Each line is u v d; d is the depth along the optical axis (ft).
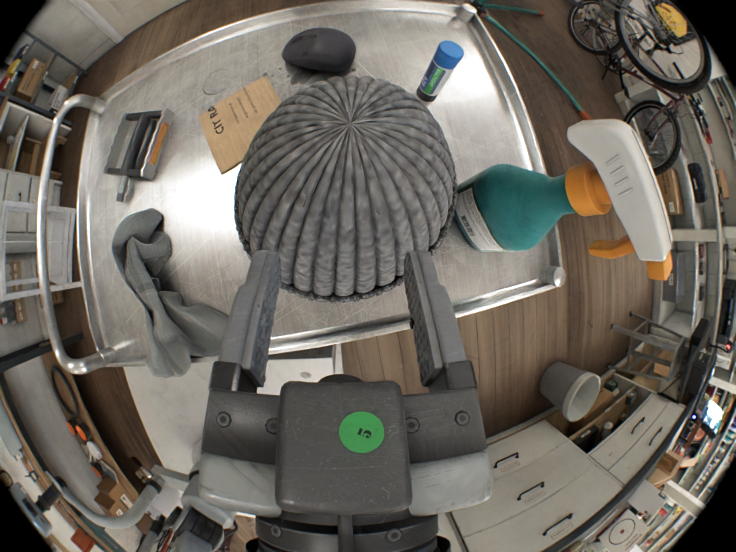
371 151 0.366
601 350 4.015
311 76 0.874
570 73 3.576
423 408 0.215
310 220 0.427
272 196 0.425
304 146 0.365
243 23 0.769
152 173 0.827
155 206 0.863
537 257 0.986
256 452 0.178
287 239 0.481
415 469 0.175
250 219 0.539
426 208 0.497
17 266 1.937
